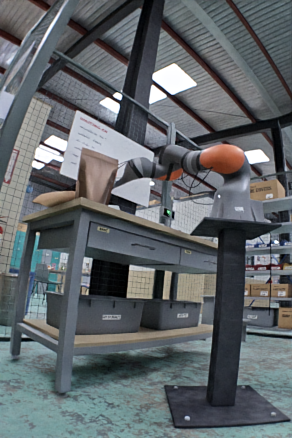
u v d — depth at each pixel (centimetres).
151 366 154.9
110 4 435.1
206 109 769.9
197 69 606.0
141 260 157.5
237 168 122.3
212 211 120.5
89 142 205.7
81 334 121.9
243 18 437.8
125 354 180.1
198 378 135.1
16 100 73.7
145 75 278.1
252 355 192.8
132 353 185.1
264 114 736.5
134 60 304.4
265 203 332.3
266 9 410.7
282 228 321.0
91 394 100.9
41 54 80.9
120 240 130.2
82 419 77.1
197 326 192.4
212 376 100.8
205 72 609.5
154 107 796.5
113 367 145.3
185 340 155.8
